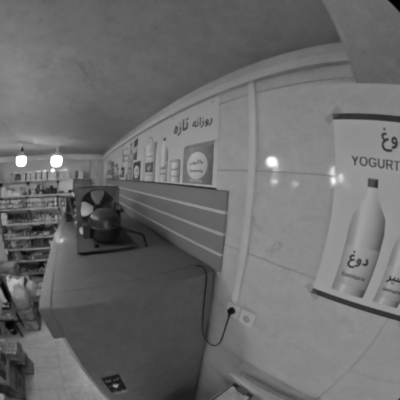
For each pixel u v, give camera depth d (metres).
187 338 0.781
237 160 0.715
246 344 0.669
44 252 3.297
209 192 0.843
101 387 0.480
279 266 0.570
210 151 0.840
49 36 0.261
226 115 0.740
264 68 0.512
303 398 0.312
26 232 2.929
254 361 0.613
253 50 0.477
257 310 0.638
